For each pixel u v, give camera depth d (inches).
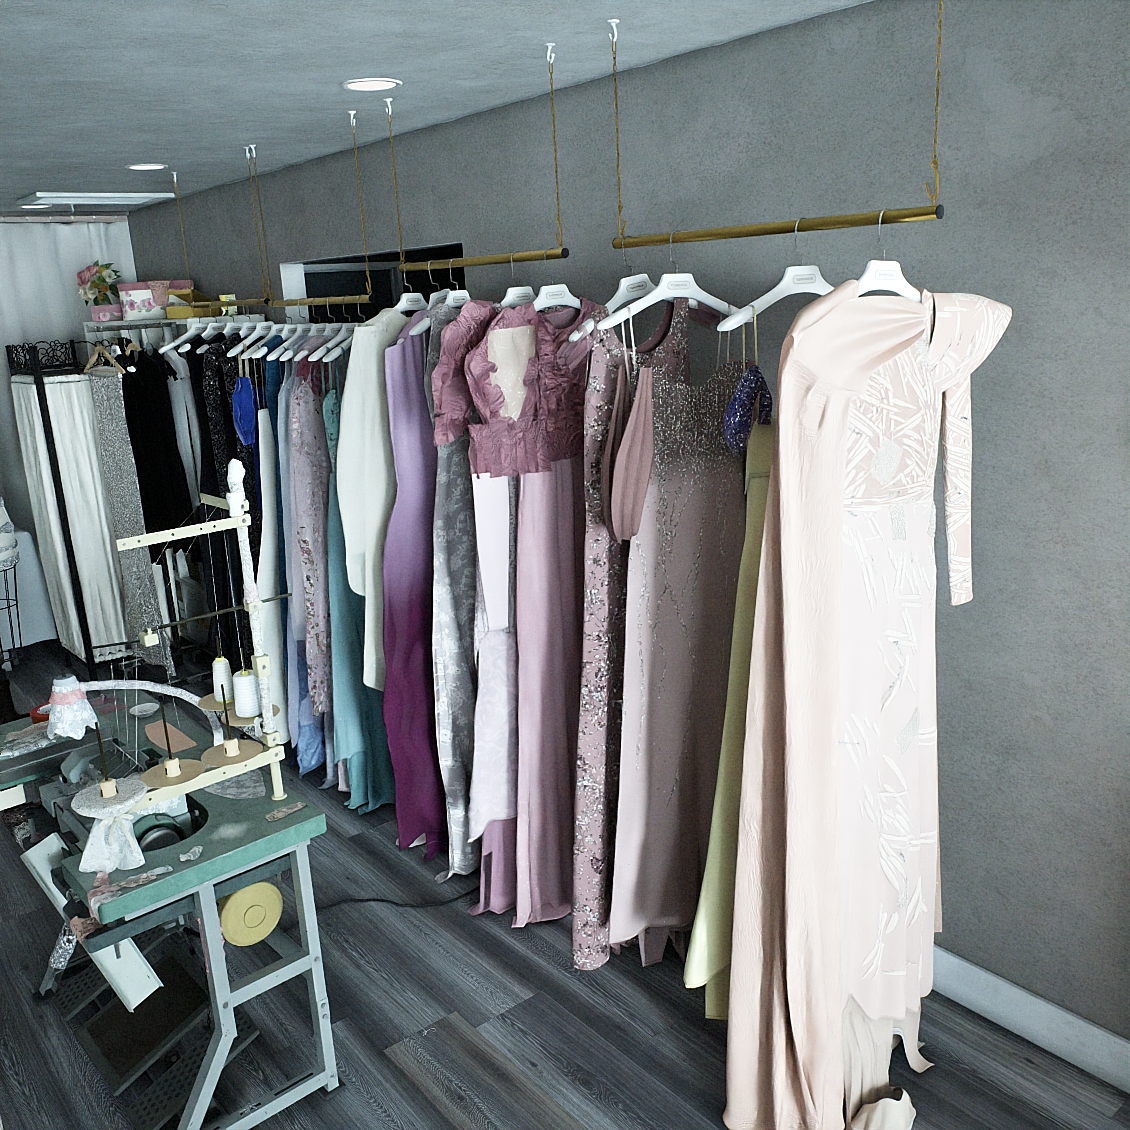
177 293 206.68
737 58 105.42
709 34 102.71
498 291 144.62
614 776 110.93
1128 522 84.90
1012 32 84.06
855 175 97.75
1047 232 85.16
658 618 101.66
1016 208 86.72
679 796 106.57
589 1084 99.52
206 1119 95.93
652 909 109.58
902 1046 102.07
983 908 103.47
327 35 94.48
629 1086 98.99
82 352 257.49
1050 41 81.96
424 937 123.64
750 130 106.00
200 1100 90.87
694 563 101.57
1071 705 91.94
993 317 83.33
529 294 115.38
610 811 111.72
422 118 142.70
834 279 101.88
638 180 119.57
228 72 107.31
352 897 132.71
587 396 100.08
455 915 127.64
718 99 108.33
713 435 98.93
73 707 95.07
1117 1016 94.65
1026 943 100.48
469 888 133.22
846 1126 92.69
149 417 195.19
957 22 87.34
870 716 85.52
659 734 104.77
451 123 145.06
